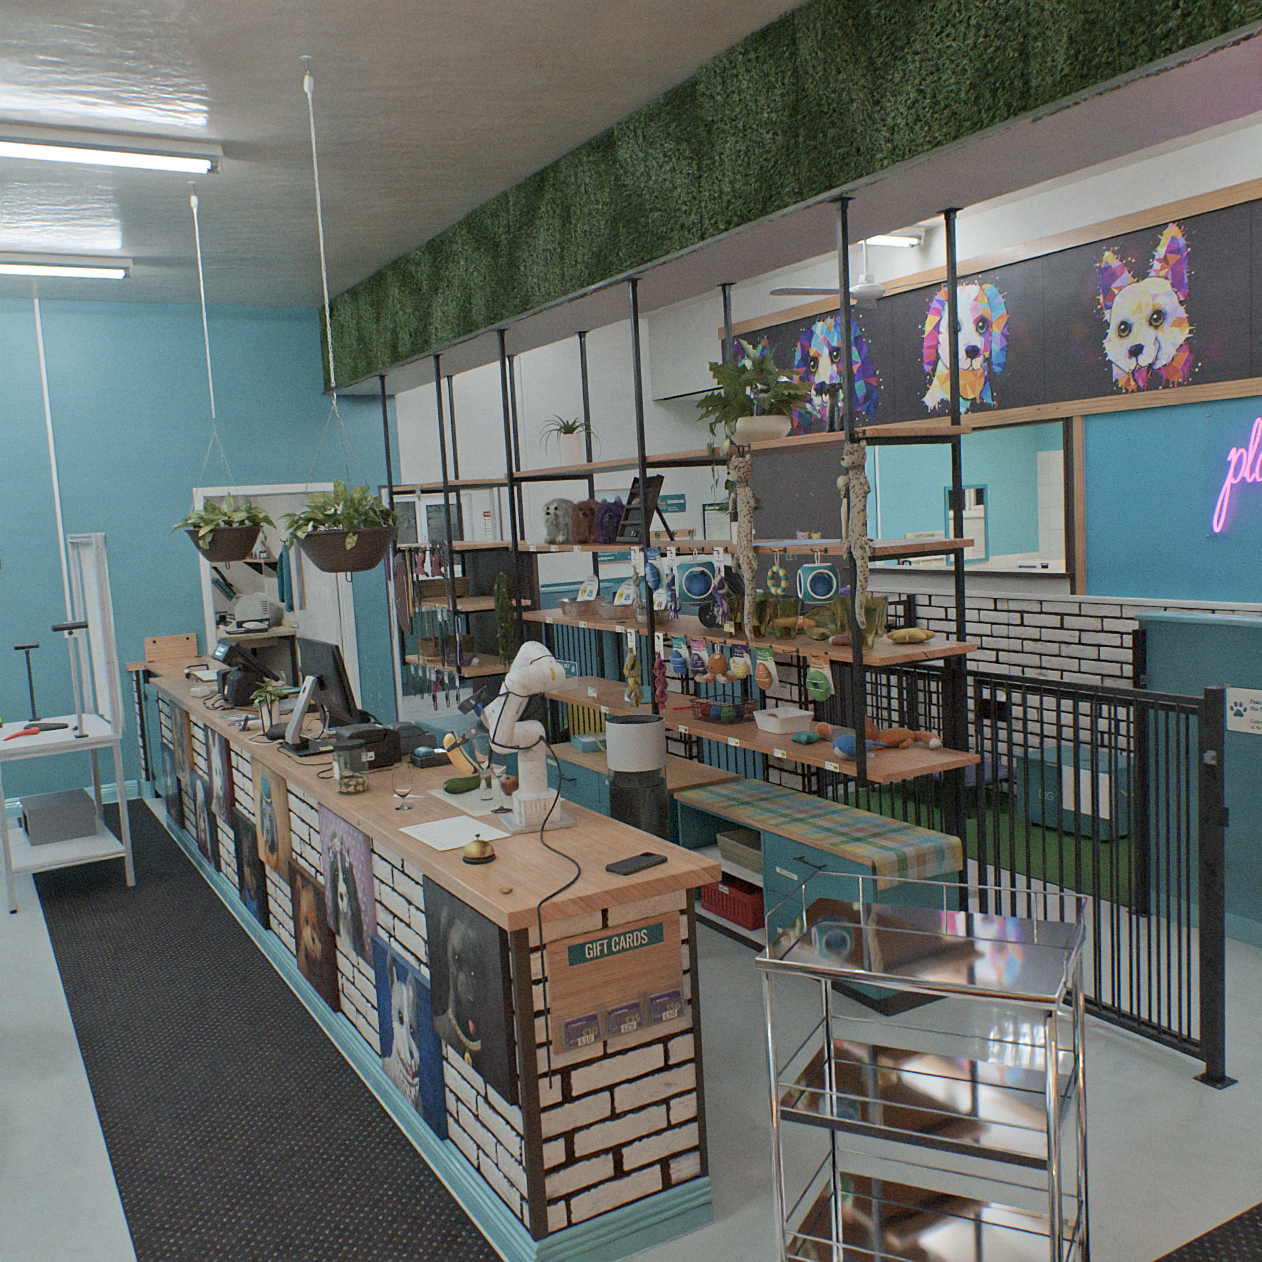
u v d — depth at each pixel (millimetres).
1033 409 6667
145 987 4848
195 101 4394
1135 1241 2893
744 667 4496
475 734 3493
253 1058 4147
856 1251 2477
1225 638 4630
